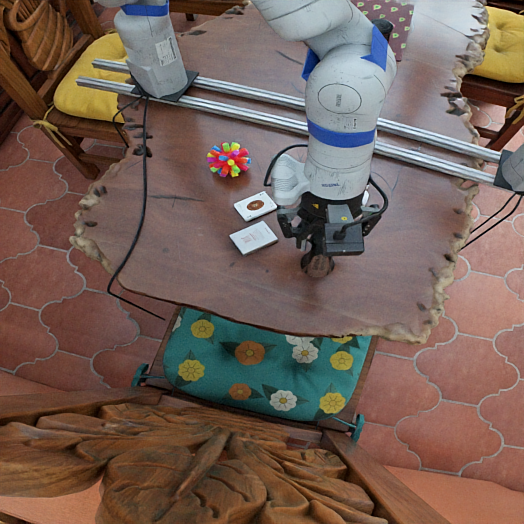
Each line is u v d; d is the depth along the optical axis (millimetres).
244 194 789
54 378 1428
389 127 813
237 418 827
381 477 502
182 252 754
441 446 1345
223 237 762
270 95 843
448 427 1365
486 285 1522
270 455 532
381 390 1409
